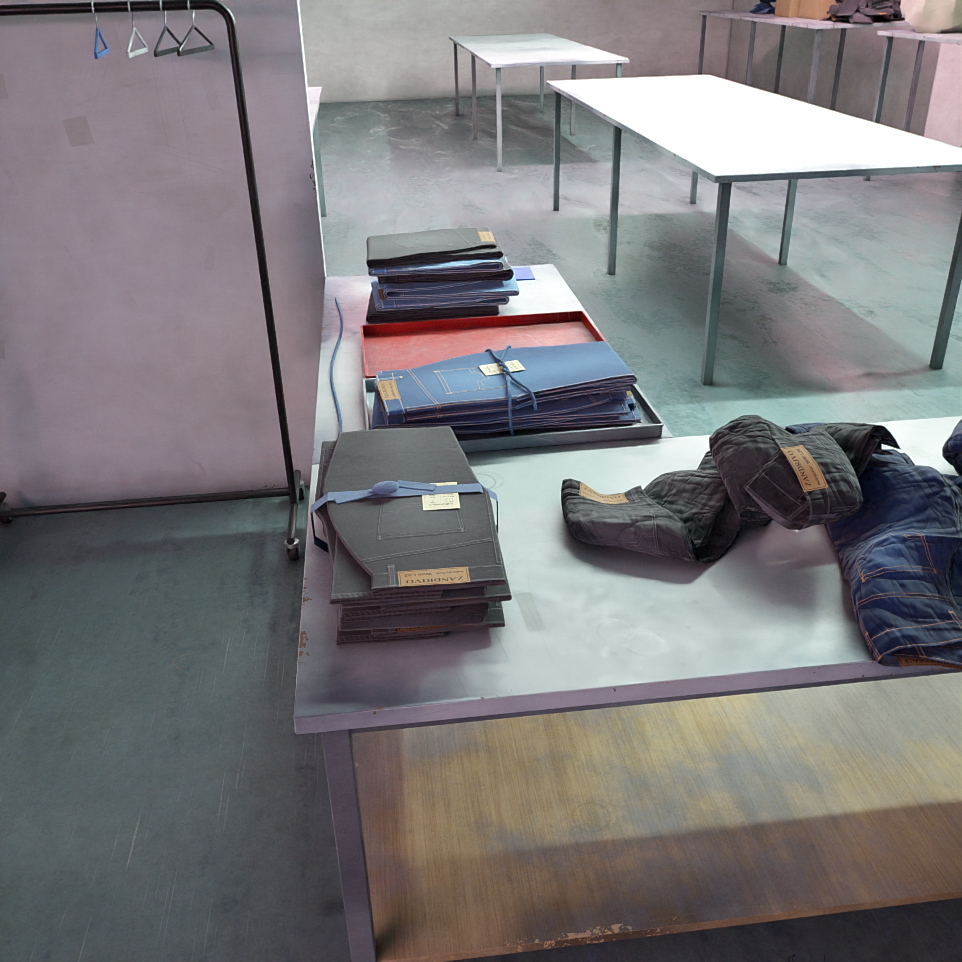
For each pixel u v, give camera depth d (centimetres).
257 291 311.4
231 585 291.2
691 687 133.6
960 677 216.1
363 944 155.1
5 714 242.6
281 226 302.7
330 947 182.5
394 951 159.3
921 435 198.4
